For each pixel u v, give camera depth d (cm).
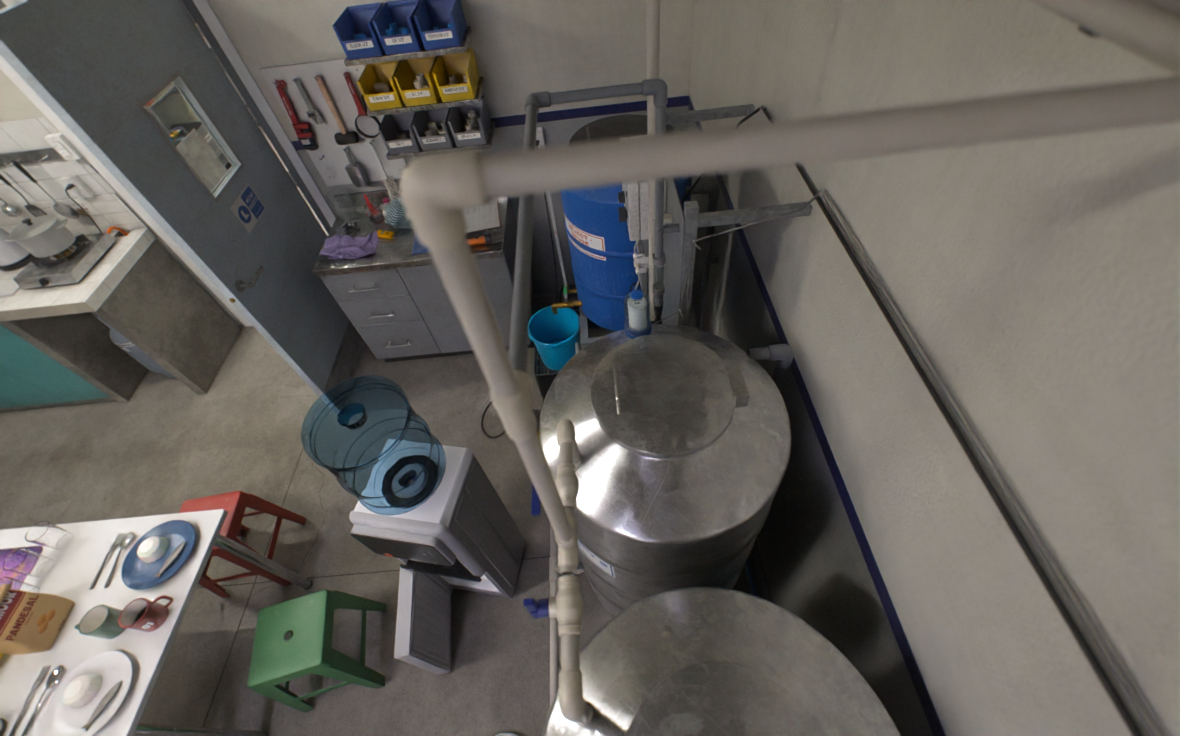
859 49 90.2
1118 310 49.1
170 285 294.2
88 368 291.9
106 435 298.5
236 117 228.6
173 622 156.5
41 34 149.5
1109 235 49.2
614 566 122.0
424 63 226.1
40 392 301.4
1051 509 59.2
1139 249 46.6
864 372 100.4
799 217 124.9
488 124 241.0
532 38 221.8
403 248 251.5
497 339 42.4
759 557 183.8
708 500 102.7
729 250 197.2
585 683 85.3
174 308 295.3
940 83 70.5
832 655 85.6
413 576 186.0
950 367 74.5
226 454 282.4
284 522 253.1
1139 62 45.0
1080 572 56.2
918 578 88.7
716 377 110.9
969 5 63.9
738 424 109.9
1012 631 67.5
